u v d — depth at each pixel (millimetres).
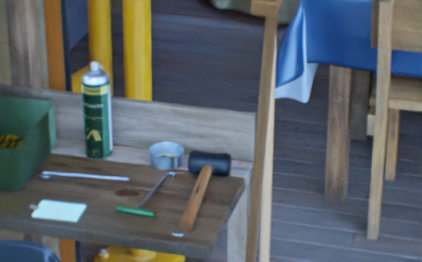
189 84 5150
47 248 3103
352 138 4691
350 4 3844
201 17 5847
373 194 3972
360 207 4222
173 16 5859
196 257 2594
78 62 5359
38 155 2878
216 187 2809
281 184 4368
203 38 5608
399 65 3891
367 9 3836
